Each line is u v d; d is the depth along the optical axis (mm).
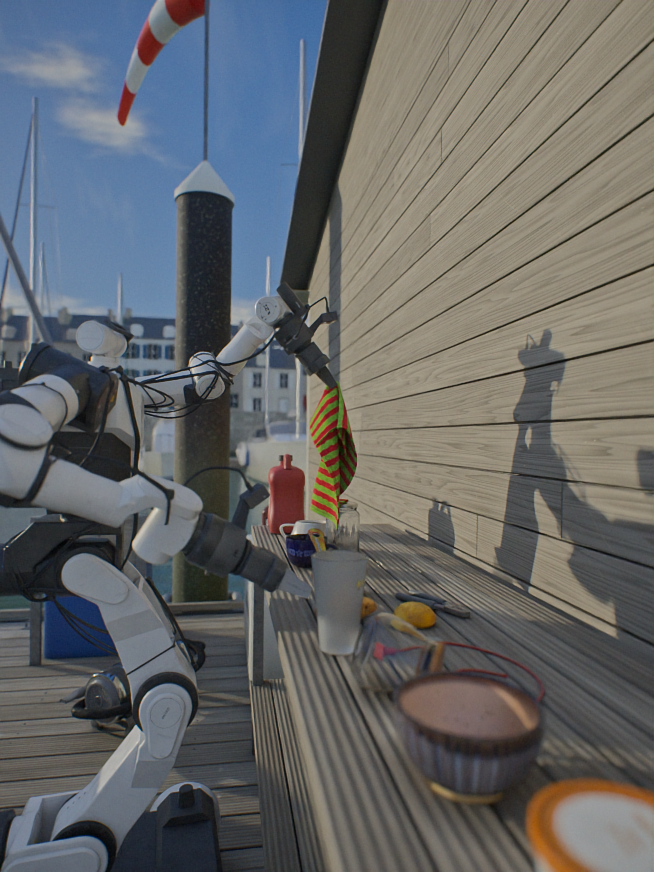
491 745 485
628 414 981
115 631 1221
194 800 1498
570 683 777
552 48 1227
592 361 1080
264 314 1420
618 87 1014
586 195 1103
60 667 2868
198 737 2216
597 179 1071
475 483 1584
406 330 2222
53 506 799
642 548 944
